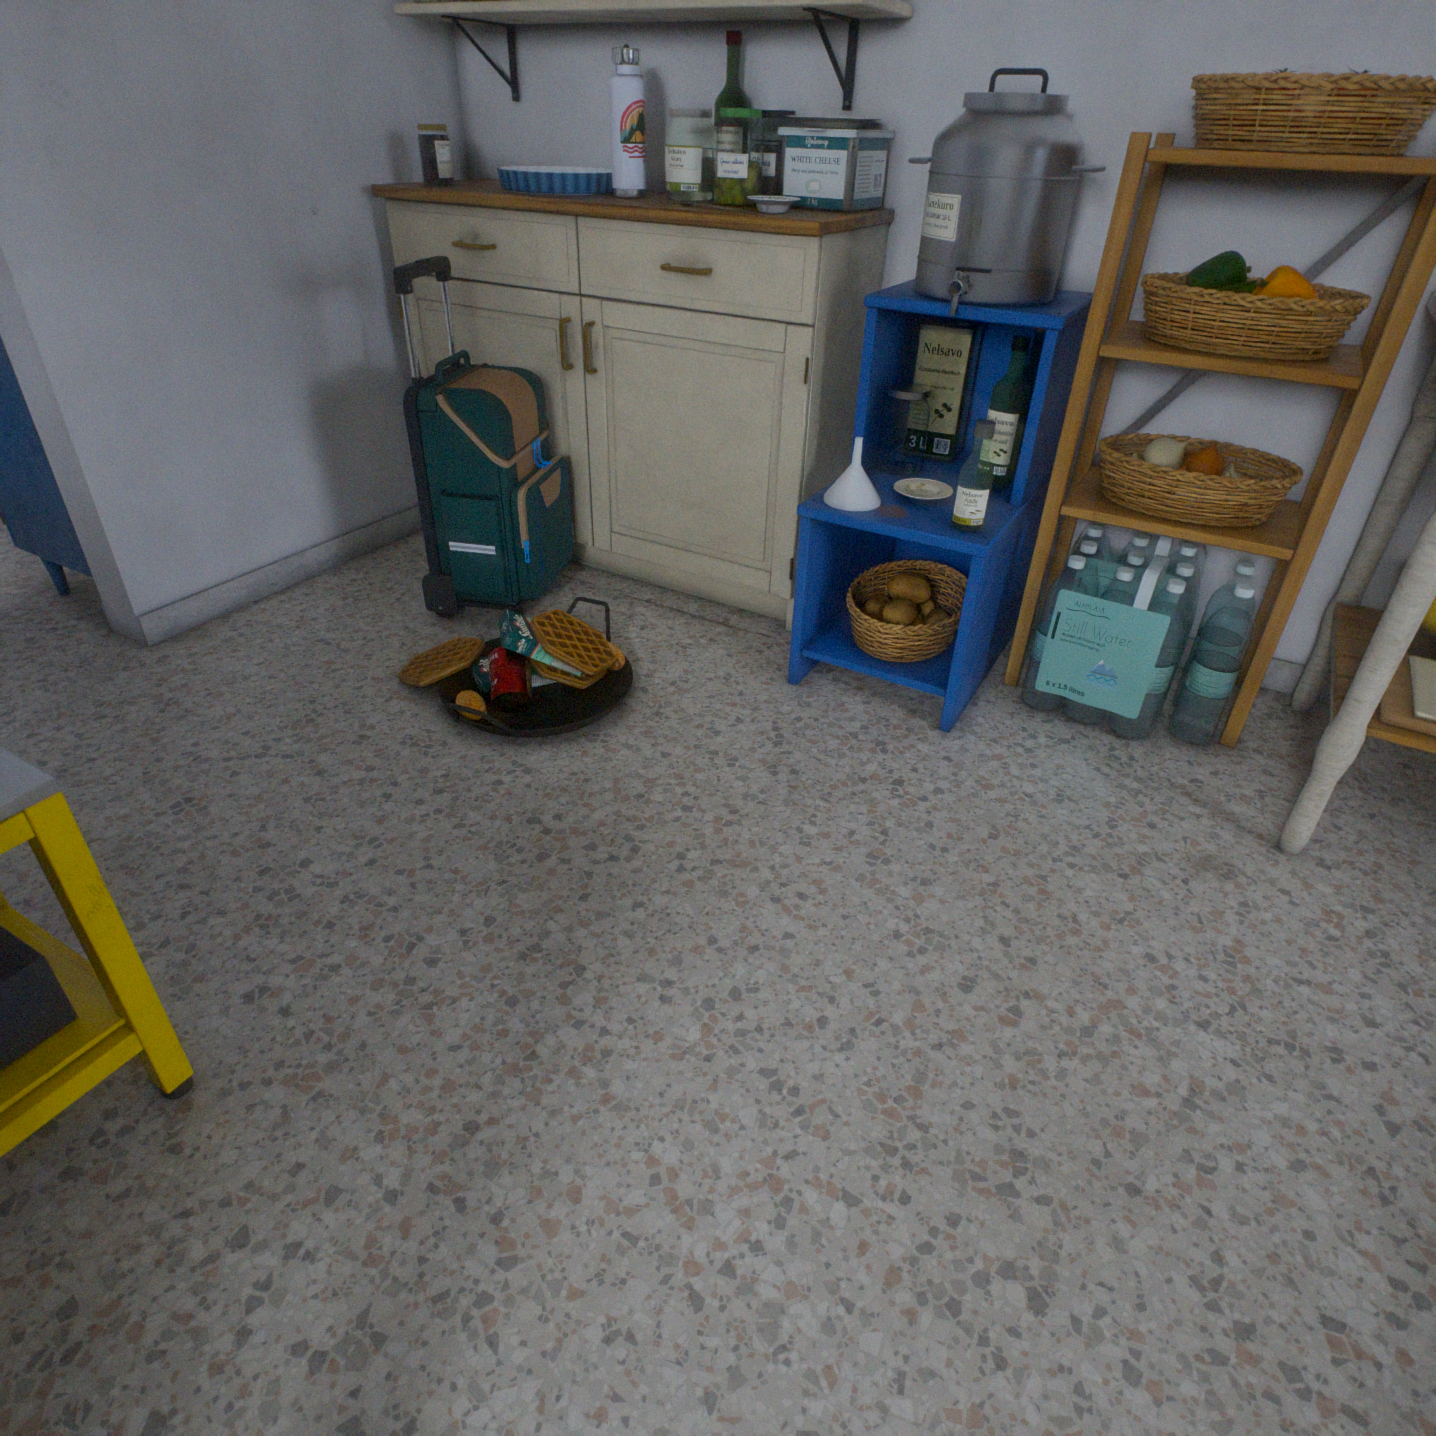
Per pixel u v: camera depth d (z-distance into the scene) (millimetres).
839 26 1826
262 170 1938
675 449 2062
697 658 2042
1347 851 1551
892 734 1810
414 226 2127
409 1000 1239
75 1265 947
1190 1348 911
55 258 1663
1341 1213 1029
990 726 1844
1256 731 1855
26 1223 980
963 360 1862
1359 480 1749
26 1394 851
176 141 1779
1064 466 1711
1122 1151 1084
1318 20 1485
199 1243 968
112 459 1849
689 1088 1139
